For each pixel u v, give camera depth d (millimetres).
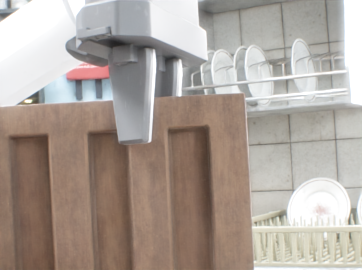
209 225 462
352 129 2066
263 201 2212
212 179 454
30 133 456
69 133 455
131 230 461
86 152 455
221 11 2281
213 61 2079
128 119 443
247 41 2246
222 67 2092
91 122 455
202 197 463
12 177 458
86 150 455
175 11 462
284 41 2181
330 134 2101
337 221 1918
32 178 464
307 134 2139
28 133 455
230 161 454
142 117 439
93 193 463
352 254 1642
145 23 419
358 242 1469
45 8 736
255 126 2229
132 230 461
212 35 2295
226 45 2285
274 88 2197
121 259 461
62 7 725
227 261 451
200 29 492
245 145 454
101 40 435
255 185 2227
